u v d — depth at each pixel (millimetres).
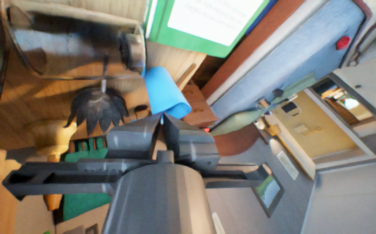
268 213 1421
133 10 151
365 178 1983
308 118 3678
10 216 159
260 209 1427
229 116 1346
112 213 54
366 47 966
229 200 1290
